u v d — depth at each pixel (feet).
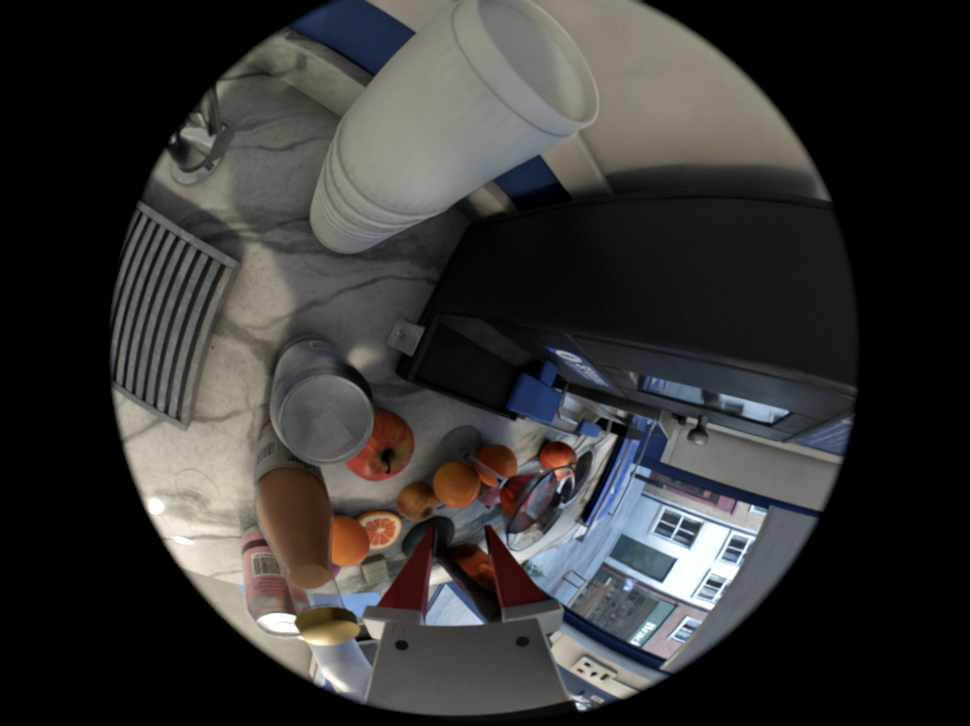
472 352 1.053
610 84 0.329
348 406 0.442
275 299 0.608
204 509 0.445
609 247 0.497
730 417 0.496
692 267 0.358
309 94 0.469
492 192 0.796
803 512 1.271
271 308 0.604
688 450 2.875
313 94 0.470
